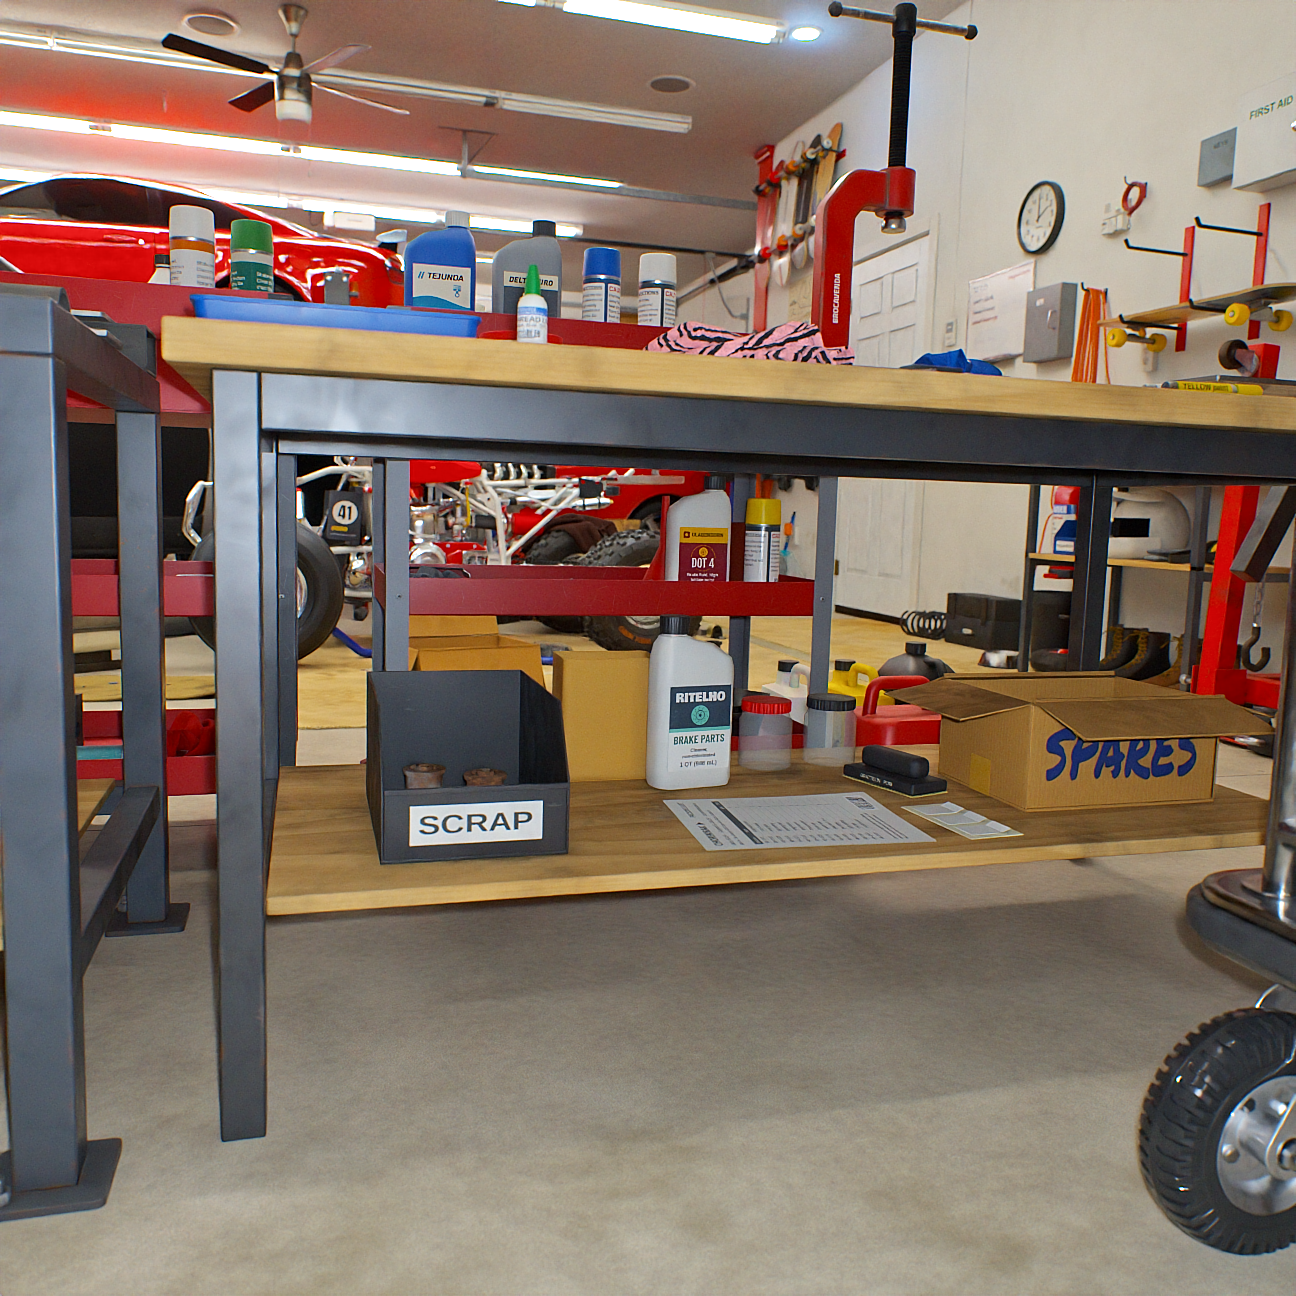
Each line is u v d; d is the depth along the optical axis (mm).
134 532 1511
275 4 5808
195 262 1750
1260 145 3675
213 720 2053
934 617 5565
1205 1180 903
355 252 7904
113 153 8460
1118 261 4499
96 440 4365
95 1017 1304
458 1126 1100
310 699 3359
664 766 1535
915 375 1137
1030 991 1456
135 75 6860
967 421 1203
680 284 12748
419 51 6358
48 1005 949
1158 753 1538
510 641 3748
